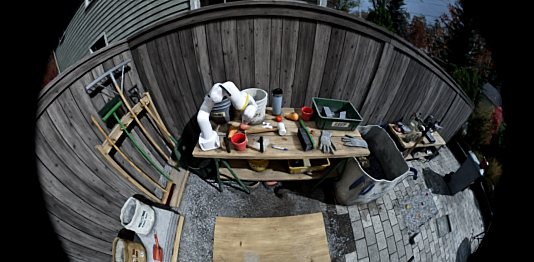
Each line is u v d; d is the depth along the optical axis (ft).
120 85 2.594
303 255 3.393
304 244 3.672
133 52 2.676
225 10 2.458
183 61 3.382
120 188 2.606
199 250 3.292
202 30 2.806
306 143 3.146
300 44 3.265
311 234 3.916
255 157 3.150
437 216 3.071
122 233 2.083
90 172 1.505
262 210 4.584
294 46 3.313
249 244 3.662
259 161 4.115
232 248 3.509
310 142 3.231
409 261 1.458
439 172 5.051
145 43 2.615
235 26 2.850
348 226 3.991
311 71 3.841
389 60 3.177
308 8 2.471
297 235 3.915
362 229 3.827
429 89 3.620
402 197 4.477
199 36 2.917
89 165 1.503
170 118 4.920
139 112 3.408
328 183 5.402
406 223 3.501
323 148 3.245
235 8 2.450
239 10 2.502
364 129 5.134
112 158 2.445
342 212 4.439
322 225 4.126
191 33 2.815
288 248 3.593
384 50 2.973
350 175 3.988
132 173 3.304
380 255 2.893
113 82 2.108
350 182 3.942
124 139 3.026
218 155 3.093
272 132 3.683
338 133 3.741
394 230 3.463
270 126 3.775
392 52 2.992
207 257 3.170
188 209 4.308
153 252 2.208
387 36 2.611
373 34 2.693
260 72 3.876
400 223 3.607
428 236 2.593
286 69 3.821
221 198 4.824
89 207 1.175
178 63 3.392
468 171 2.384
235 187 5.204
